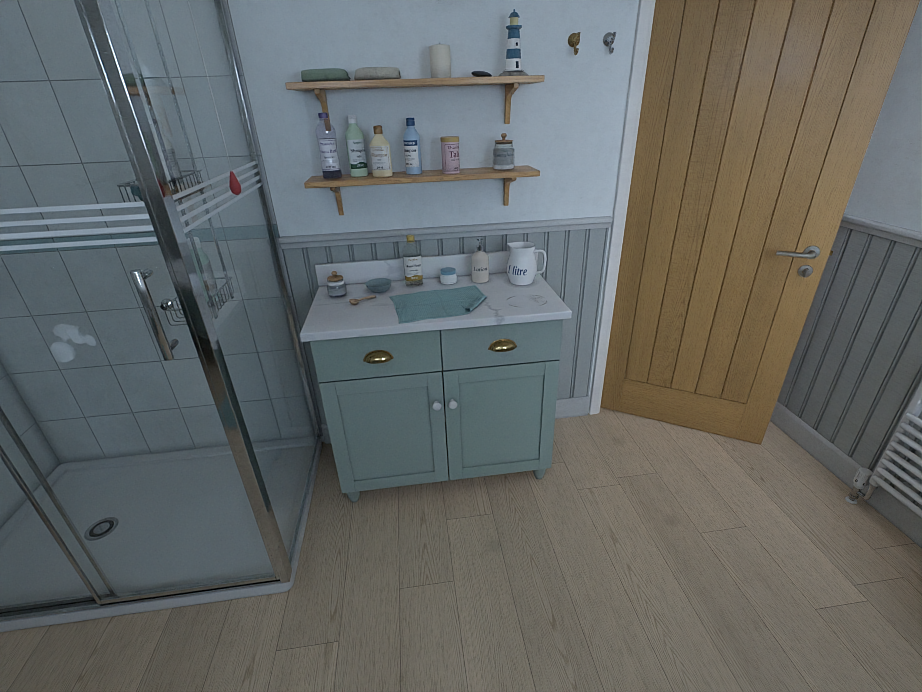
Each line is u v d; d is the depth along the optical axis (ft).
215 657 4.636
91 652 4.715
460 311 5.265
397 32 5.096
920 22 5.065
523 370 5.562
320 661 4.572
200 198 3.852
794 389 7.160
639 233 6.565
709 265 6.344
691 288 6.588
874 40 4.730
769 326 6.346
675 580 5.219
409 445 5.896
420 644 4.687
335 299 5.715
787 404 7.352
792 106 5.237
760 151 5.545
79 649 4.745
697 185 5.991
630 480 6.594
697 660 4.477
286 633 4.826
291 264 6.088
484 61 5.339
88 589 4.833
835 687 4.241
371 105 5.392
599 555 5.533
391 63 5.224
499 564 5.466
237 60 4.996
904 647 4.525
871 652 4.494
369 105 5.390
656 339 7.137
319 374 5.210
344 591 5.222
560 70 5.488
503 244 6.354
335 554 5.656
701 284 6.498
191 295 3.513
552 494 6.405
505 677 4.396
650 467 6.812
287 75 5.144
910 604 4.898
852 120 5.066
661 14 5.393
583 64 5.491
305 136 5.450
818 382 6.718
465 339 5.254
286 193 5.715
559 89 5.582
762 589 5.094
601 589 5.151
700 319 6.713
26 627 4.925
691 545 5.617
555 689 4.294
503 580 5.283
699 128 5.714
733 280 6.293
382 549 5.699
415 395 5.550
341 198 5.813
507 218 6.237
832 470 6.589
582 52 5.431
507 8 5.129
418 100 5.434
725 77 5.388
